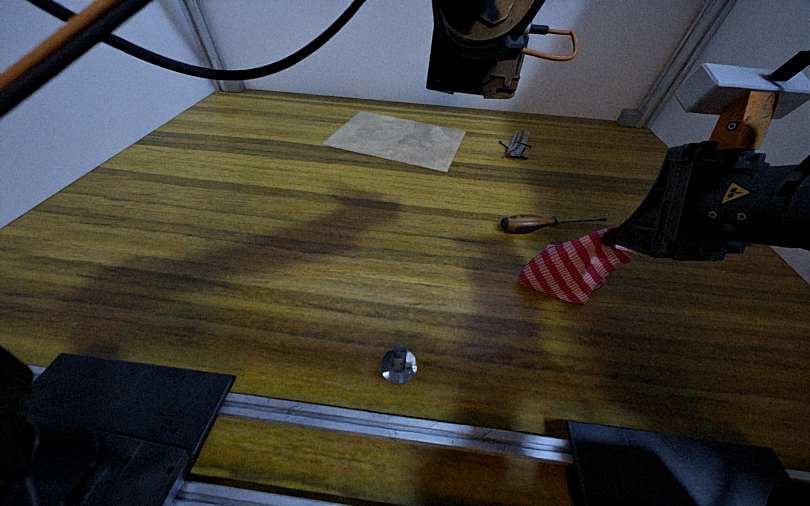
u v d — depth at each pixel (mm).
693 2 649
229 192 549
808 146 470
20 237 452
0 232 458
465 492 265
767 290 440
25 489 194
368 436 285
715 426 311
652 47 715
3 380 179
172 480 235
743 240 217
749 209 200
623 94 797
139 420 271
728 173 222
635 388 334
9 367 182
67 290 392
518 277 438
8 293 385
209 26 781
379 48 782
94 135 577
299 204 533
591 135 777
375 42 773
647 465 263
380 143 698
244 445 283
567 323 388
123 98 623
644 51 723
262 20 765
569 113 849
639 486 252
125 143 637
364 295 405
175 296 392
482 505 260
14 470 168
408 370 323
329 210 525
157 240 459
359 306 393
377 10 722
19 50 462
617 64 749
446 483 269
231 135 698
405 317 384
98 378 294
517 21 158
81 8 534
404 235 489
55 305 376
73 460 222
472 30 164
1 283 395
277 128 732
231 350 345
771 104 215
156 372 300
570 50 738
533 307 403
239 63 850
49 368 299
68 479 218
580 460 263
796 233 181
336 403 311
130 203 517
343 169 618
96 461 236
